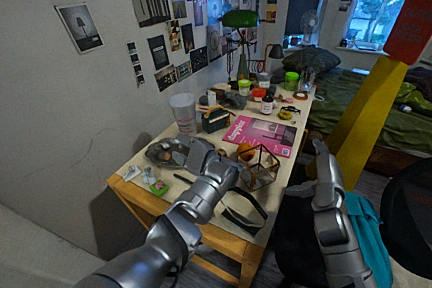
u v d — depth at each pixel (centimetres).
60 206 64.0
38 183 55.6
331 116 138.8
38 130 51.9
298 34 223.8
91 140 68.4
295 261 64.7
